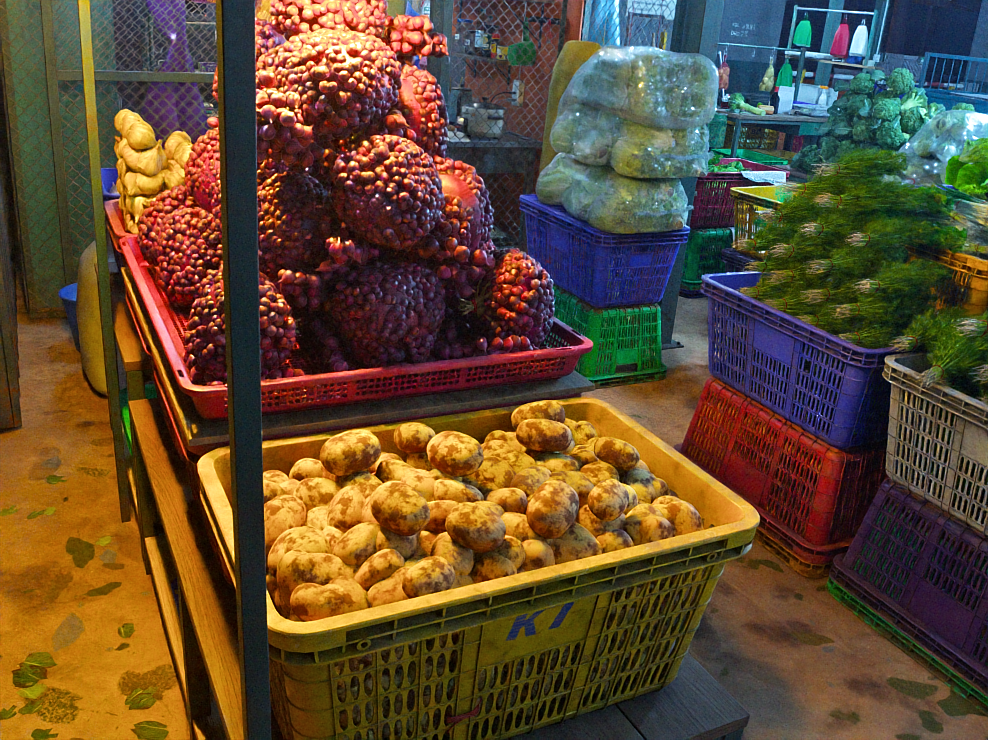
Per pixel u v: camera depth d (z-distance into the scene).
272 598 1.190
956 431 2.132
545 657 1.206
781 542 2.660
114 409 2.447
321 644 0.977
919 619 2.279
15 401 2.991
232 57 0.668
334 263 1.430
